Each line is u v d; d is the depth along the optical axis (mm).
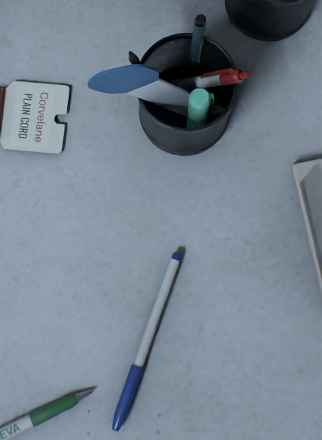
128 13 813
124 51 803
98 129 783
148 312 737
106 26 810
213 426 711
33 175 773
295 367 722
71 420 715
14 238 758
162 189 766
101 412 716
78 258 752
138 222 759
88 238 756
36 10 816
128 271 747
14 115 783
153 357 727
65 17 814
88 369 726
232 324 733
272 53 799
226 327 732
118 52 803
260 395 717
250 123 781
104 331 734
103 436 711
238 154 773
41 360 729
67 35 809
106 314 738
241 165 771
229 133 779
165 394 719
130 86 652
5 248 756
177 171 771
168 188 766
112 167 773
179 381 721
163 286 731
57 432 713
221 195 764
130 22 811
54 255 753
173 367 725
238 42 803
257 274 744
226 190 765
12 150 780
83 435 712
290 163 770
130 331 734
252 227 755
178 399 718
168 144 774
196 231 755
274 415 712
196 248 751
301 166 753
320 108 783
